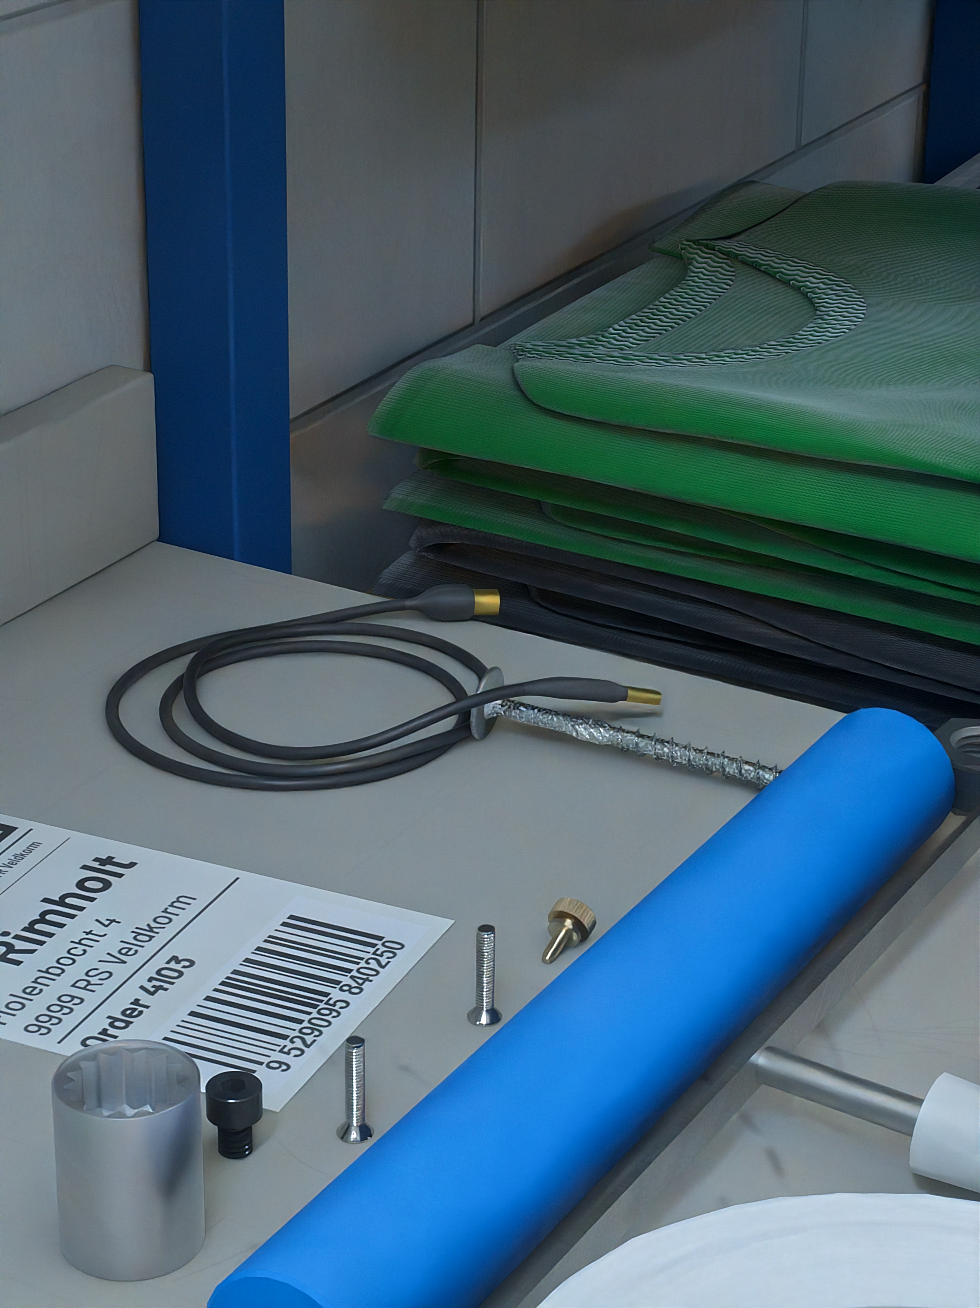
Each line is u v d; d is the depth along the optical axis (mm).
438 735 886
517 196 1249
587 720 886
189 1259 665
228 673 940
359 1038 702
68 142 978
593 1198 690
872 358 1115
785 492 1009
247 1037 748
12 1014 757
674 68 1349
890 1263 580
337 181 1125
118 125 1000
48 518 977
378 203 1154
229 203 997
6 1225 677
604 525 1070
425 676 940
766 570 1045
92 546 1001
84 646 956
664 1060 693
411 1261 610
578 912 787
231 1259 667
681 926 723
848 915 779
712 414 1020
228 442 1032
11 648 954
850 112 1535
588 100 1285
